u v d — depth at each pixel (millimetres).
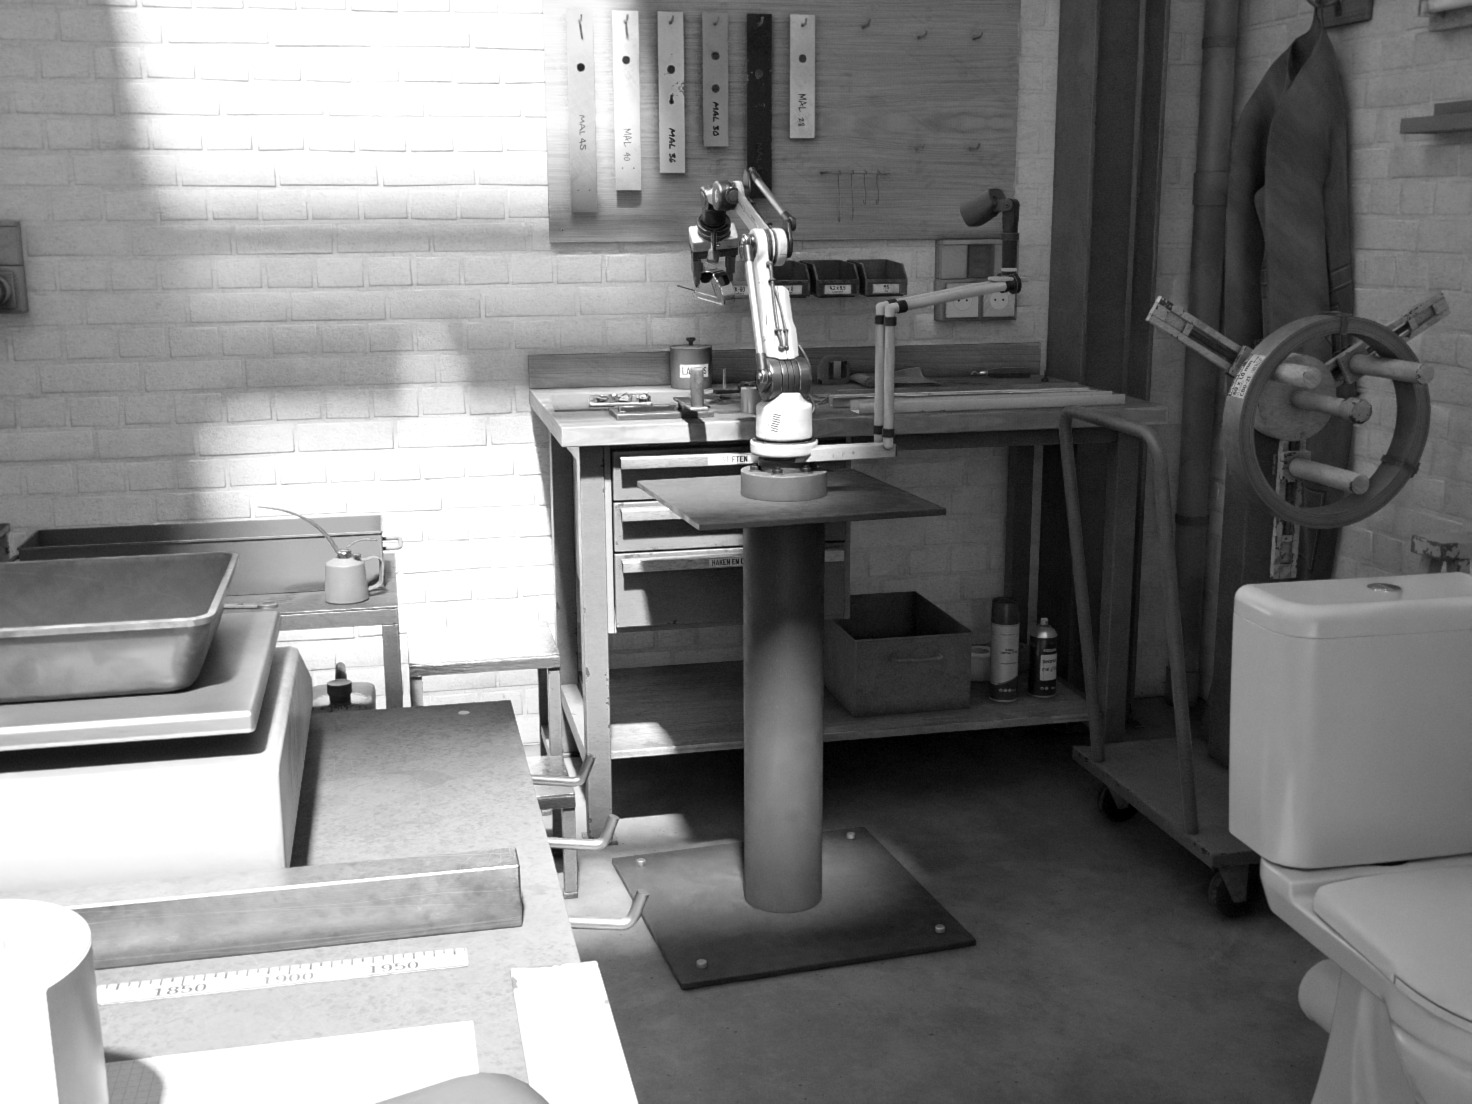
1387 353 2921
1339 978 2181
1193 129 3949
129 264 3469
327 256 3560
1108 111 3773
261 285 3540
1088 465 3955
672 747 3292
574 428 3046
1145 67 3756
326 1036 704
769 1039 2516
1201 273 3928
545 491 3778
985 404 3268
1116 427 2877
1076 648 4055
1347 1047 2146
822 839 3279
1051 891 3055
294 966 767
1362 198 3438
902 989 2675
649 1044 2503
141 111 3410
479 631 3303
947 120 3789
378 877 789
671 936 2845
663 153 3632
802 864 2924
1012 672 3562
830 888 3043
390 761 1055
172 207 3463
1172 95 3920
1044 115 3856
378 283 3594
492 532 3772
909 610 3873
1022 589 3999
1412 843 2143
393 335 3625
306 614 2763
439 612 3785
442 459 3709
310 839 925
